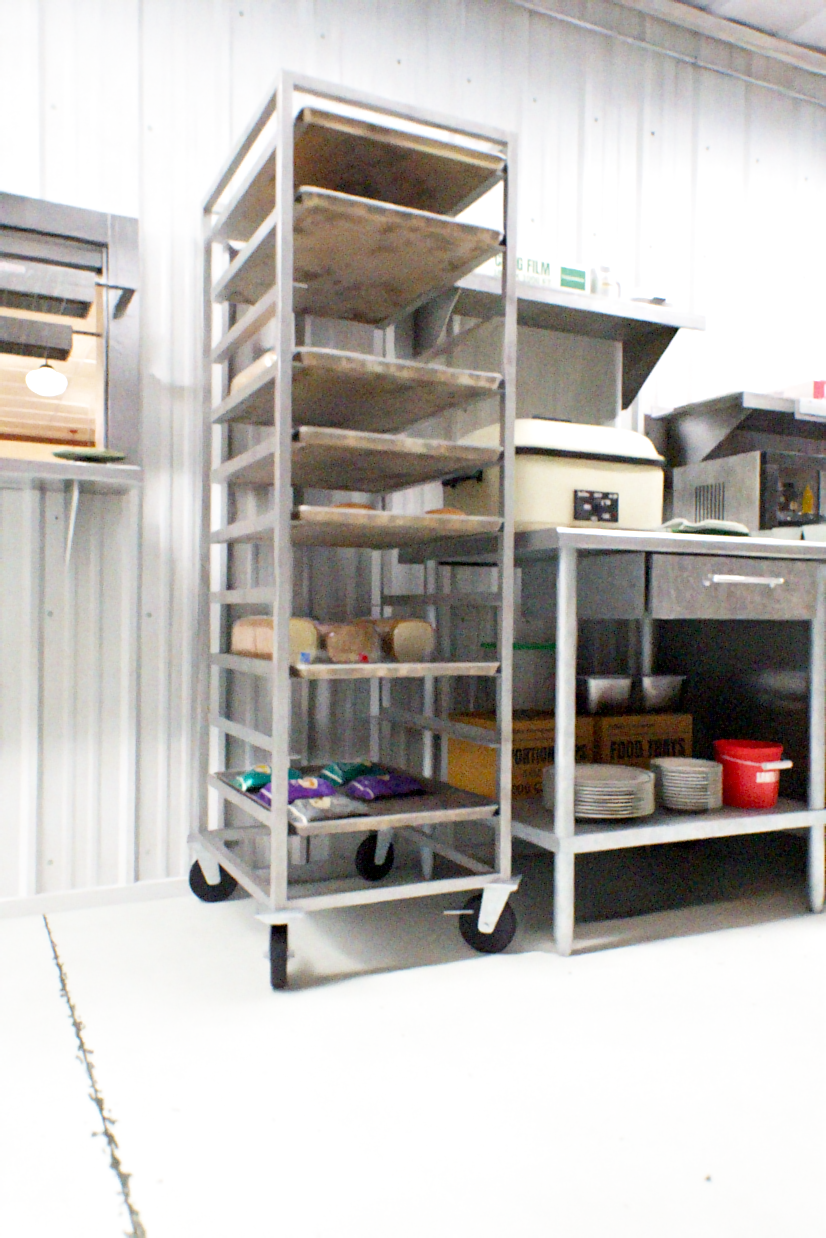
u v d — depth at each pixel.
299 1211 1.162
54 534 2.300
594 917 2.287
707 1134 1.344
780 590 2.220
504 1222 1.145
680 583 2.089
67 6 2.306
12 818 2.265
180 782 2.437
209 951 2.033
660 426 3.111
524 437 2.288
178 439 2.428
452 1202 1.181
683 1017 1.728
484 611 2.829
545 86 2.901
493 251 2.031
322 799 1.953
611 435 2.403
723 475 2.797
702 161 3.172
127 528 2.364
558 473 2.304
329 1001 1.777
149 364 2.395
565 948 2.014
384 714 2.569
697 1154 1.294
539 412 2.905
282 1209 1.165
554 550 2.164
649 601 2.066
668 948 2.082
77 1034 1.648
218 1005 1.756
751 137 3.250
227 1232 1.123
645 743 2.567
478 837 2.826
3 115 2.247
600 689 2.566
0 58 2.244
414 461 2.024
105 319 2.348
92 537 2.337
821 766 2.337
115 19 2.356
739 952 2.066
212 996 1.797
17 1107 1.400
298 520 1.835
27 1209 1.166
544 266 2.567
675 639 2.946
